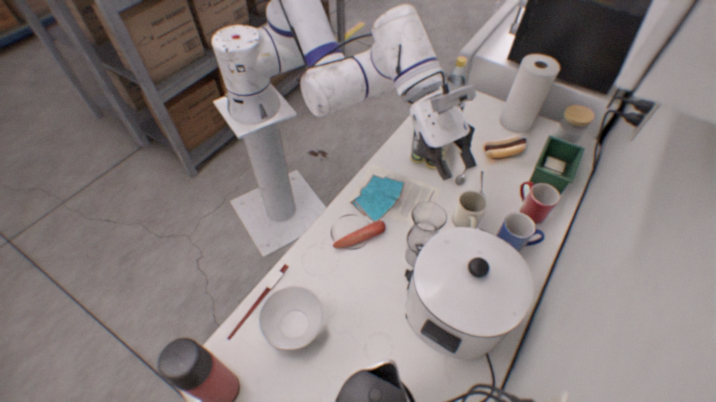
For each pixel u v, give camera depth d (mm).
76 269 1830
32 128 2386
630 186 760
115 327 1671
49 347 1618
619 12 1104
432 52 771
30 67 2750
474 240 833
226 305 1736
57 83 2648
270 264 1859
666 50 353
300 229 1964
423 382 857
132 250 1894
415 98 792
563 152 1227
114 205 2051
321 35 817
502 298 752
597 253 733
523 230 1041
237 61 1236
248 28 1281
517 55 1353
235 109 1396
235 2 1927
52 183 2133
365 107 2545
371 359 884
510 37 1503
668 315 385
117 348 1619
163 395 1516
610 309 532
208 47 1920
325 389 845
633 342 423
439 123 776
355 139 2368
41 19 2918
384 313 948
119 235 1943
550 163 1228
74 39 1750
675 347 346
